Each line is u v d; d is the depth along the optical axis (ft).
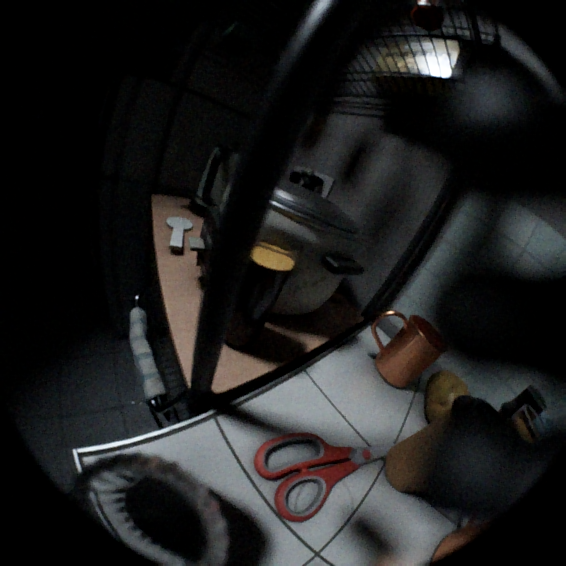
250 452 0.384
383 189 1.300
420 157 1.076
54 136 2.504
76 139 5.799
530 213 0.607
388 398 0.732
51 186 1.574
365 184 1.403
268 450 0.380
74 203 2.339
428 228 1.007
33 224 1.358
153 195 1.637
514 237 0.699
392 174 1.239
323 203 0.791
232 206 0.209
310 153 1.796
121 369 2.091
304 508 0.279
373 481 0.379
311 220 0.666
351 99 1.327
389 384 0.817
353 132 1.433
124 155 1.336
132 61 5.218
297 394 0.611
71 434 0.902
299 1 0.864
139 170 1.529
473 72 0.624
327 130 1.628
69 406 1.154
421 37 0.783
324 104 1.626
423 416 0.680
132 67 5.411
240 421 0.453
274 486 0.319
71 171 1.973
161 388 0.545
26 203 1.097
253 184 0.197
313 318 1.068
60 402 1.087
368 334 1.155
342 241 0.751
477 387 0.808
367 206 1.404
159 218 1.283
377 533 0.211
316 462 0.387
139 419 1.691
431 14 0.252
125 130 1.218
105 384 1.760
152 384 0.530
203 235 0.873
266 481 0.326
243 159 0.189
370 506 0.299
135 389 1.992
